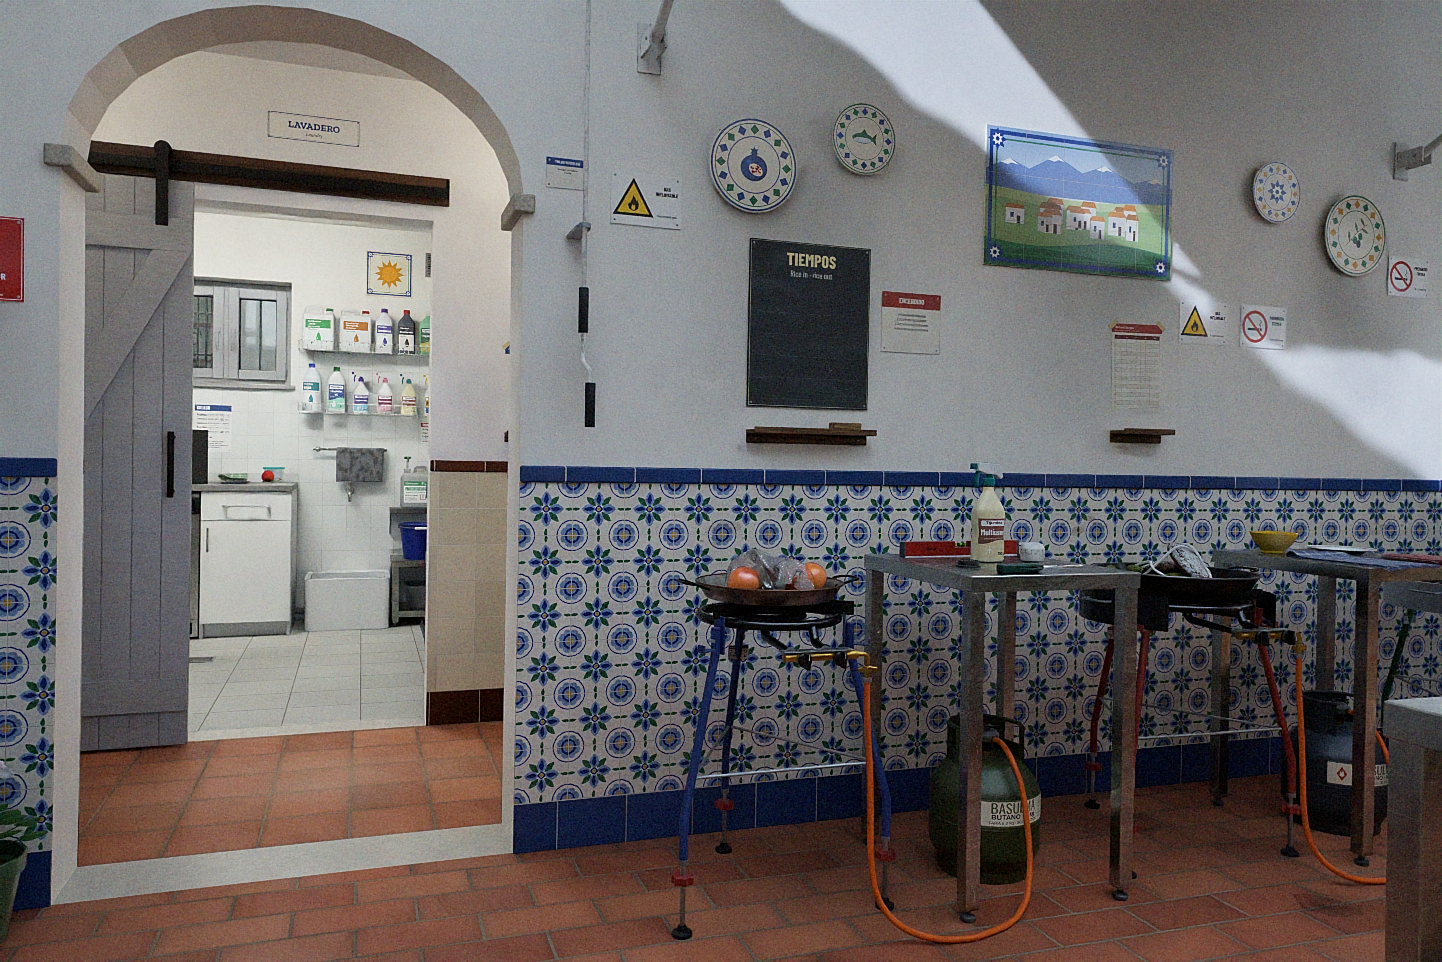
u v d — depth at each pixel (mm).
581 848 2925
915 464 3281
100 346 3723
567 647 2914
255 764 3656
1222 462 3689
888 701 3254
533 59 2861
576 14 2898
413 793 3371
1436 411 4027
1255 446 3737
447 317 4210
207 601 6031
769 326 3099
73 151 2497
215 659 5459
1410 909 1115
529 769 2886
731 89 3053
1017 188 3376
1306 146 3786
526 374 2871
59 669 2549
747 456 3093
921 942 2397
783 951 2339
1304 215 3790
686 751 3037
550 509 2891
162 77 3858
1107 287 3511
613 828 2967
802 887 2688
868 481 3207
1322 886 2777
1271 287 3746
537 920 2471
